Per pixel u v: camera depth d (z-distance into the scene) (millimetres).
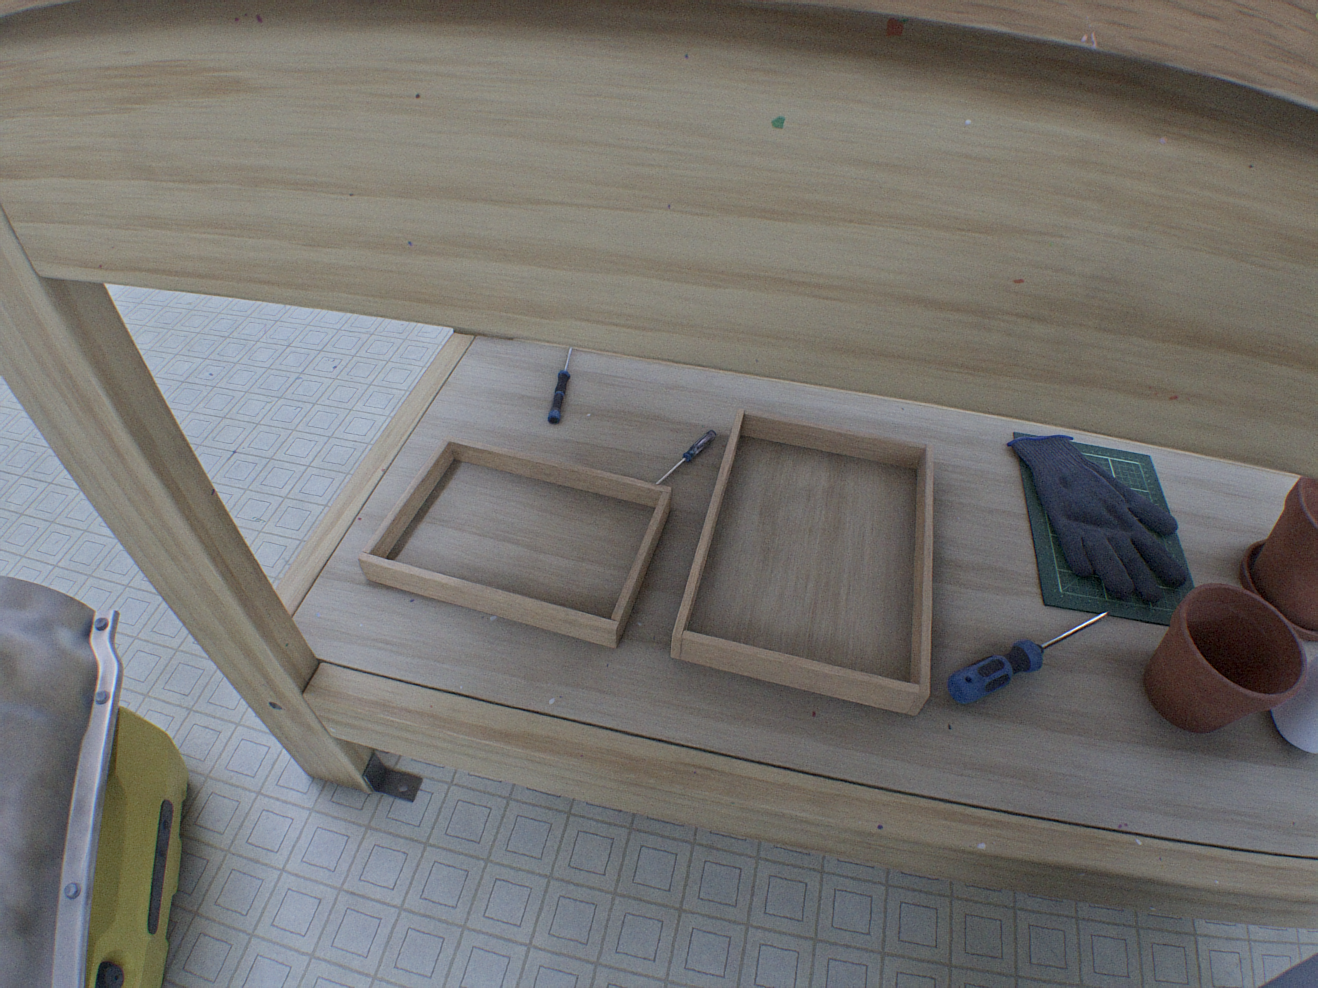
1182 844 579
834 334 267
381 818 825
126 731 708
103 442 428
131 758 701
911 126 209
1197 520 828
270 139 256
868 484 843
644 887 786
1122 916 763
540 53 216
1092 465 865
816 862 807
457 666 680
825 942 751
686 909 772
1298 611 708
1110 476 852
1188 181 199
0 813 508
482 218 263
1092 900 618
